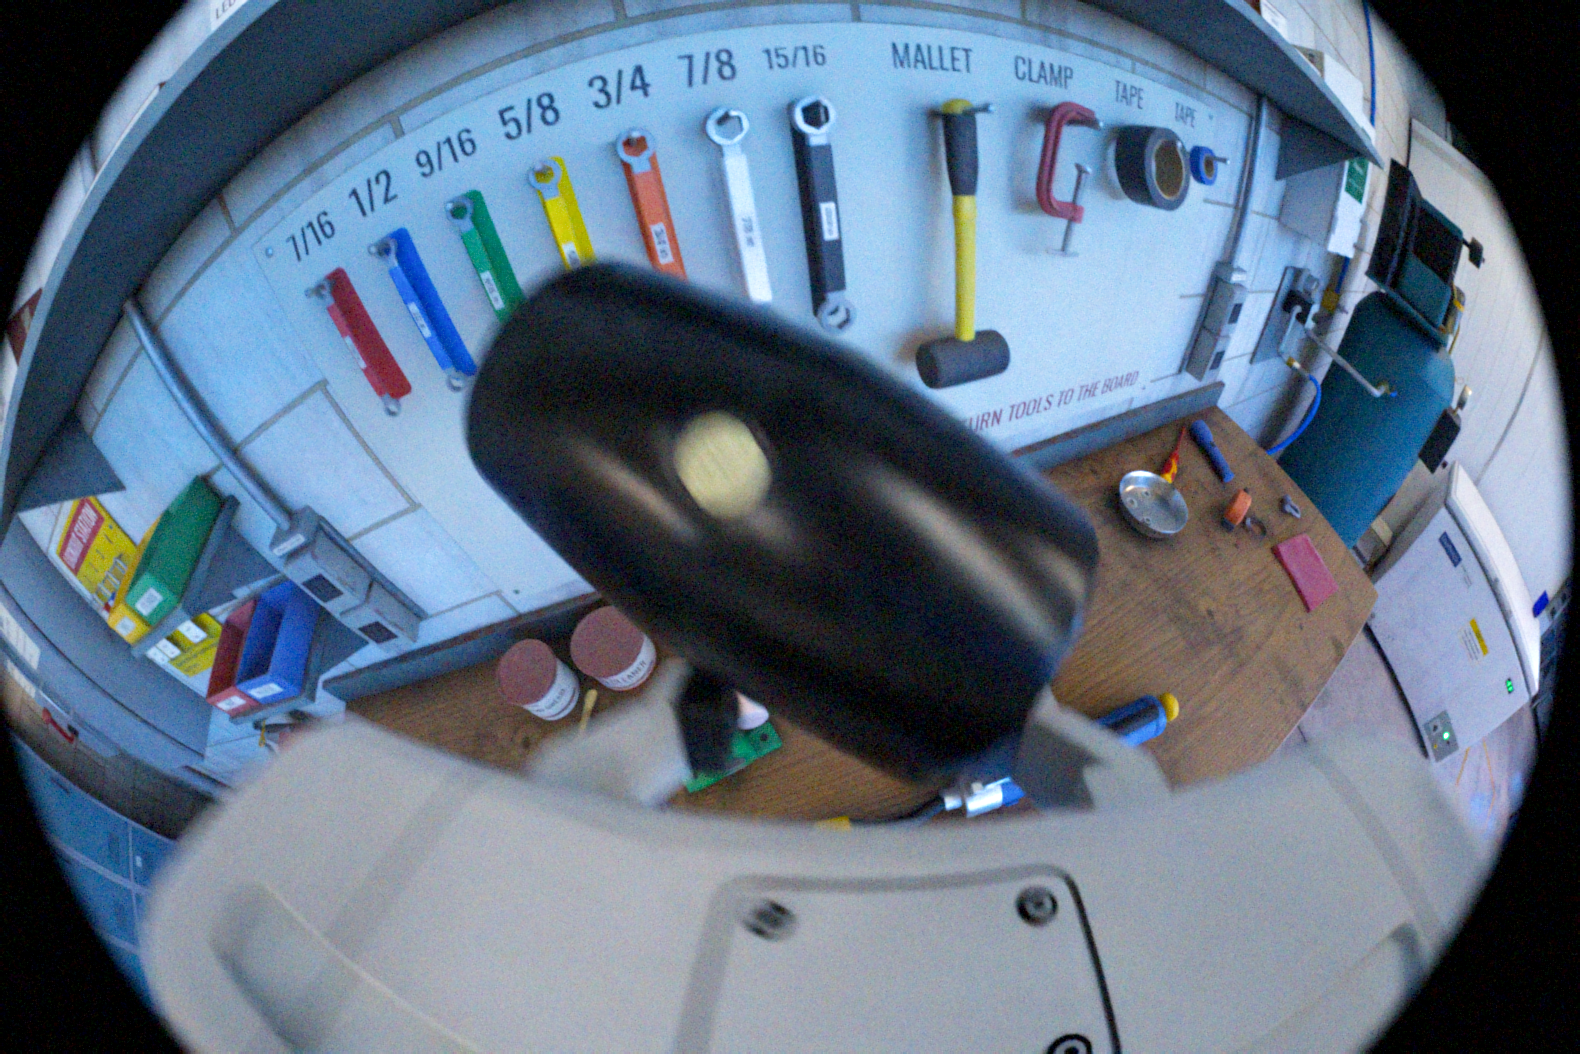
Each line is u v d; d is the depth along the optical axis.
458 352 0.384
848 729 0.068
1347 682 0.999
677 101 0.287
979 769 0.081
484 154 0.264
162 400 0.222
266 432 0.339
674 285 0.078
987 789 0.459
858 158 0.364
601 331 0.070
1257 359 0.842
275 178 0.179
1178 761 0.476
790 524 0.061
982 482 0.064
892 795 0.543
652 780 0.082
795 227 0.406
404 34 0.137
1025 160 0.389
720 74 0.277
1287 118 0.293
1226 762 0.448
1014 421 0.717
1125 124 0.353
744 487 0.062
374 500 0.468
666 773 0.085
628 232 0.364
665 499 0.064
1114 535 0.728
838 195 0.390
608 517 0.068
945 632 0.058
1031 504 0.065
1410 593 0.781
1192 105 0.318
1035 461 0.807
